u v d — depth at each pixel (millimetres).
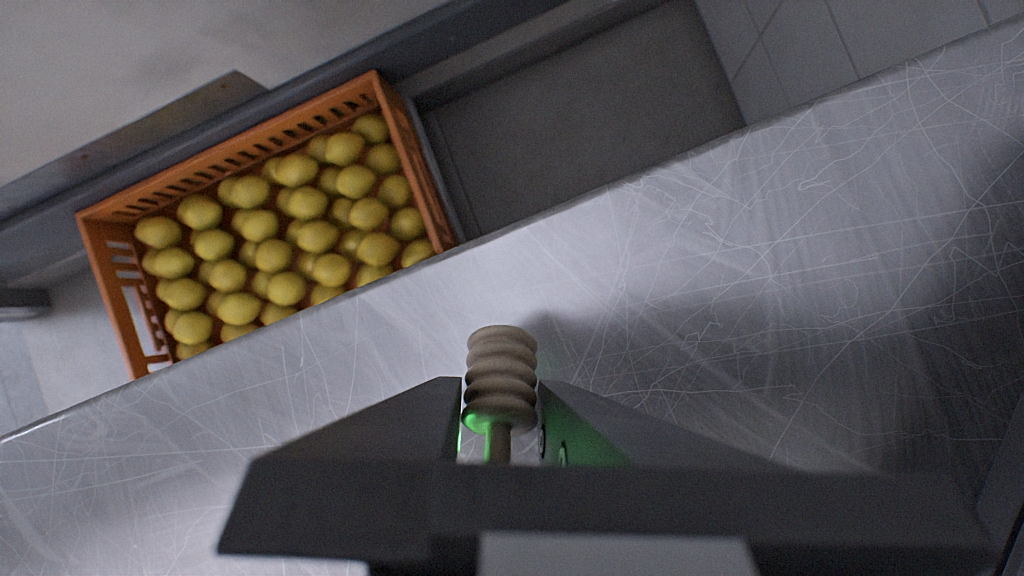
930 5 501
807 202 194
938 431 187
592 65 1096
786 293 195
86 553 243
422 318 217
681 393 201
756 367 197
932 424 187
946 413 187
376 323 221
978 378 185
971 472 185
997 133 184
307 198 917
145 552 238
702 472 53
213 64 760
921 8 513
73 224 1010
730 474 53
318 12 737
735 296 198
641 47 1080
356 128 950
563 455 103
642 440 73
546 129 1111
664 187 202
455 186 1143
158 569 237
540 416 145
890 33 566
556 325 209
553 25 1004
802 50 747
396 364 219
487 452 139
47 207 932
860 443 191
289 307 985
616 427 82
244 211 984
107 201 953
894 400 189
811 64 738
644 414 97
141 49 682
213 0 649
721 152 199
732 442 198
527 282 210
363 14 775
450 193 1144
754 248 197
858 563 51
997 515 174
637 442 71
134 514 239
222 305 944
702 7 1037
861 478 53
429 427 75
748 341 197
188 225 1064
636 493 51
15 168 821
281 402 228
